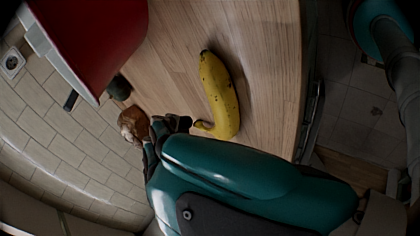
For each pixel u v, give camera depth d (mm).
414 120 156
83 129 490
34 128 330
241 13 106
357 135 1063
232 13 109
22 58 219
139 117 488
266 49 122
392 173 921
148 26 169
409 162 150
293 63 118
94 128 525
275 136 219
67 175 462
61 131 418
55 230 325
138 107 504
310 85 621
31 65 269
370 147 1032
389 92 618
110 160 615
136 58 251
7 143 248
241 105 208
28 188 324
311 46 441
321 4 561
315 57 696
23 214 239
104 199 622
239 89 185
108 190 633
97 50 112
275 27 101
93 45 104
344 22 554
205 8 116
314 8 476
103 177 601
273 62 129
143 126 519
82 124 481
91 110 498
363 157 1170
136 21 138
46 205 384
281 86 146
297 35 96
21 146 295
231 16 112
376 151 1003
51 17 57
